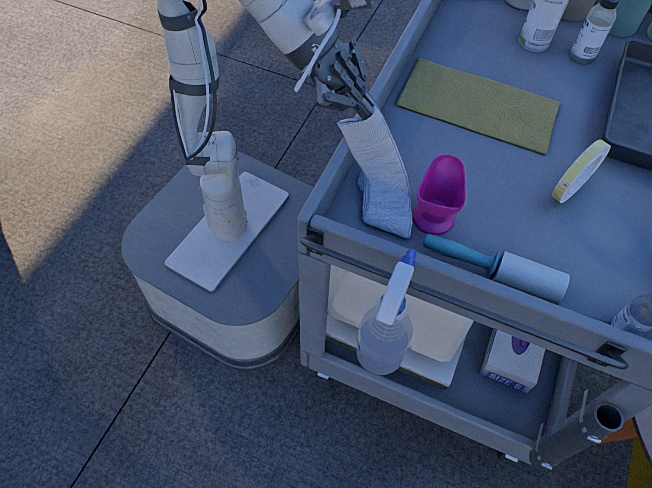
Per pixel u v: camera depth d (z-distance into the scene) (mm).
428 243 905
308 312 1148
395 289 743
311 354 1338
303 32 721
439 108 1107
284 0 701
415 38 1167
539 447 1137
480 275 914
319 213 925
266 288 1383
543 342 869
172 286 1378
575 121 1107
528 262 870
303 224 886
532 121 1095
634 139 1082
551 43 1233
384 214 942
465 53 1207
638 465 1473
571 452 1034
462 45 1221
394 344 1353
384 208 949
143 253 1425
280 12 706
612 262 935
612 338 788
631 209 995
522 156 1054
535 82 1164
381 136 859
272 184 1556
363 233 867
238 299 1364
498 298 825
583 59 1208
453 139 1072
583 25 1153
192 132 1146
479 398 1361
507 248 943
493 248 942
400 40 1116
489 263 885
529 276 858
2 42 2285
